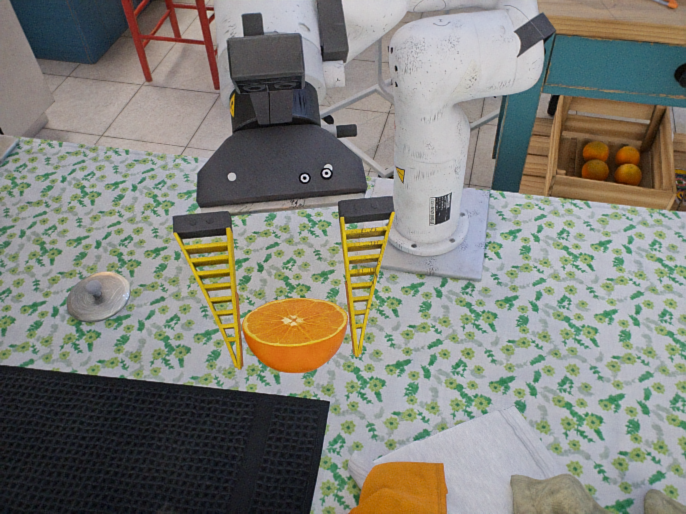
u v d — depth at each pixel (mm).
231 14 434
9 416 749
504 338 799
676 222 920
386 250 893
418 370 773
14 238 950
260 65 349
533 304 832
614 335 795
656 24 1078
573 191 1637
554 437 709
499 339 798
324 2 453
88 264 909
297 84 375
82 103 2562
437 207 833
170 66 2722
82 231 954
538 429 716
